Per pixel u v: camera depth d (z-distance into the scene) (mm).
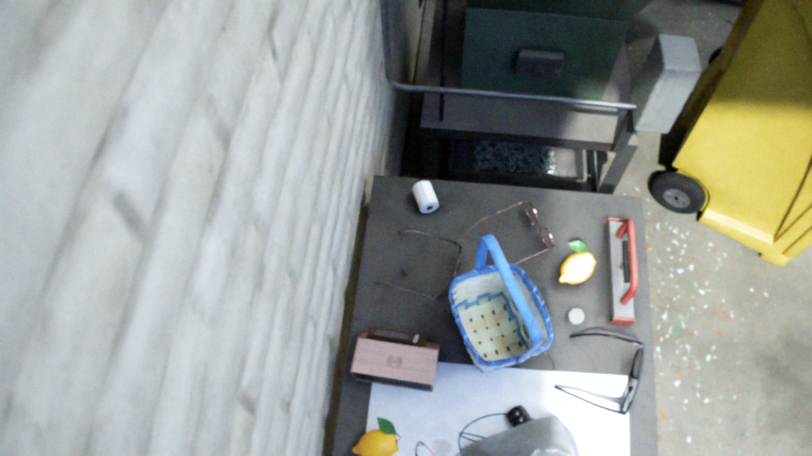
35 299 268
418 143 2303
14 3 228
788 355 1880
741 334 1921
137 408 380
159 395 424
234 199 546
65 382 295
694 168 1945
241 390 613
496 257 957
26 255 259
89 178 318
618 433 1041
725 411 1800
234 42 505
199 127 454
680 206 2081
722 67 1910
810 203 1726
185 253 446
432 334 1137
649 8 2676
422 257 1214
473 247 1224
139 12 346
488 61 1523
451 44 1736
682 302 1982
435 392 1084
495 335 1132
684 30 2608
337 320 1144
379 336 1067
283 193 721
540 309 1044
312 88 803
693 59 1153
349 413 1067
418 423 1057
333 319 1102
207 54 449
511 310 1139
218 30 464
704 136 1807
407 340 1065
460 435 1046
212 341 515
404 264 1207
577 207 1266
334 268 1104
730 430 1770
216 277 517
